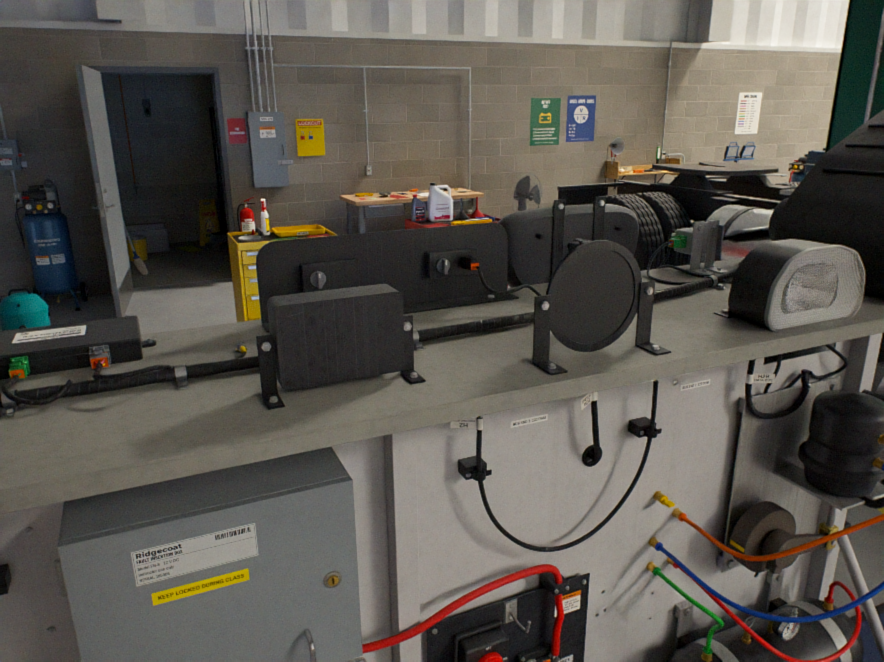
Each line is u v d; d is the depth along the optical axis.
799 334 0.978
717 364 0.924
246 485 0.926
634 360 0.885
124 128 9.071
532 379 0.827
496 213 8.535
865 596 1.186
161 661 0.895
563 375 0.838
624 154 9.073
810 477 1.420
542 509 1.271
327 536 0.946
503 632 1.250
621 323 0.922
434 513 1.171
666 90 9.061
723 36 8.840
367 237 1.078
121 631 0.861
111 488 0.637
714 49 9.193
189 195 9.630
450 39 7.680
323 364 0.784
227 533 0.882
